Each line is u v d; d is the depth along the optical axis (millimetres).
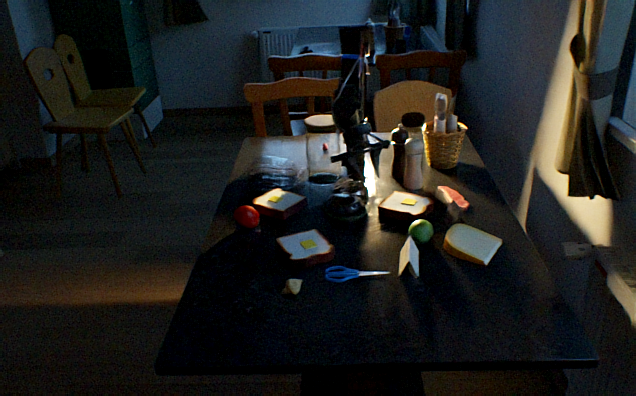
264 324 1132
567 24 1788
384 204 1524
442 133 1733
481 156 2939
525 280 1227
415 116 2847
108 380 2063
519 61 2274
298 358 1041
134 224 3133
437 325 1106
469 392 1936
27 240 3025
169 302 2472
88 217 3234
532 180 2161
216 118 4760
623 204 1465
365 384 1421
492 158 2725
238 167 1860
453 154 1753
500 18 2522
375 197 1618
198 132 4462
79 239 3009
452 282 1232
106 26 4016
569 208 1816
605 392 1368
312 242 1356
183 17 4454
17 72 3672
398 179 1721
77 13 3982
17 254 2898
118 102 3679
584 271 1716
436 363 1017
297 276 1279
